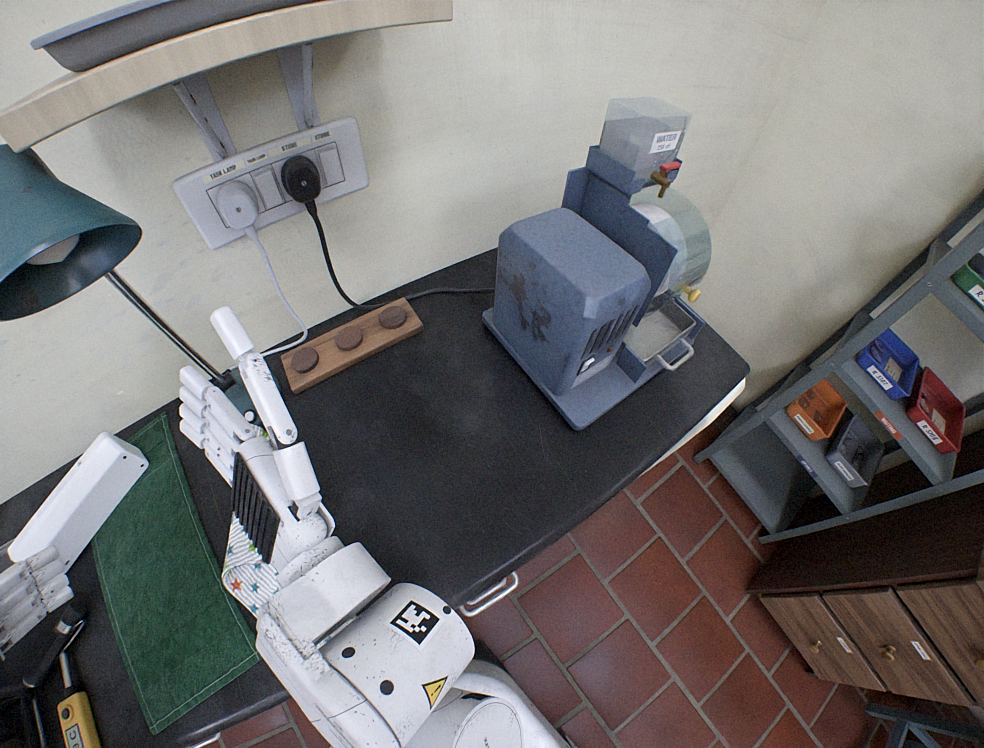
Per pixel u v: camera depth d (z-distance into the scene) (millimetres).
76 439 345
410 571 335
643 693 823
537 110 423
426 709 155
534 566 1040
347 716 124
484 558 345
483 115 391
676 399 453
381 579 201
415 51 289
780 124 729
